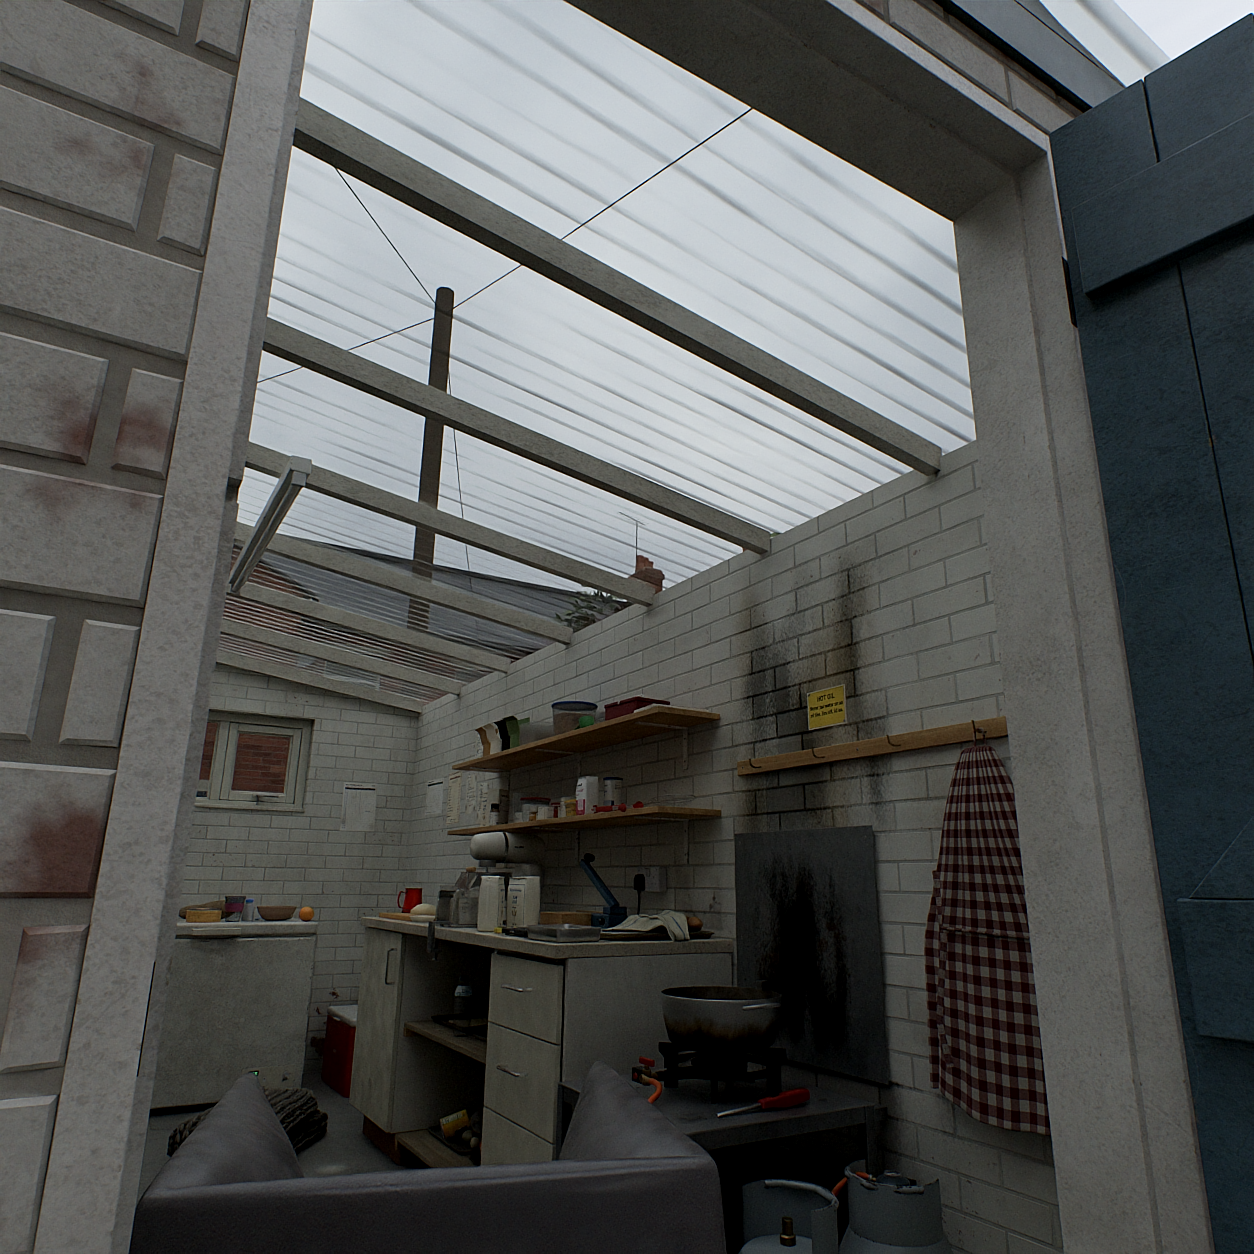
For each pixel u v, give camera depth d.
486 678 4.892
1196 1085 0.812
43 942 0.416
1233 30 0.972
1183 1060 0.853
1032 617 1.066
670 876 3.094
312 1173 3.326
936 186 1.212
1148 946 0.894
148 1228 0.974
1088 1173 0.909
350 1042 4.550
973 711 2.126
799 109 1.095
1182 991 0.834
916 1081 2.101
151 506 0.485
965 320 1.229
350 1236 1.013
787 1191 1.851
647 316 1.913
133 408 0.493
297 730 5.497
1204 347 0.931
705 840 2.954
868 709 2.418
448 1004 3.653
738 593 3.012
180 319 0.518
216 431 0.512
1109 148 1.055
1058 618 1.023
